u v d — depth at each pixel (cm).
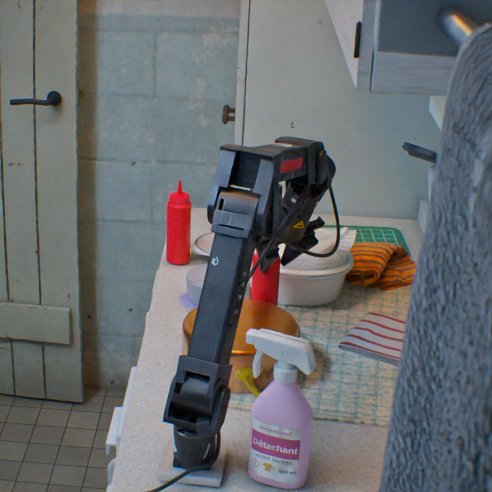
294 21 220.3
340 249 188.4
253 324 167.0
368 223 233.8
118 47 282.2
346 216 237.1
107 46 282.1
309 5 218.8
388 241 223.4
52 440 298.9
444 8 32.2
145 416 154.5
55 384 315.1
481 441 19.3
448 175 24.6
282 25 220.8
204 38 280.7
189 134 292.6
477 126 22.3
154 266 310.6
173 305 190.0
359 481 141.7
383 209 238.8
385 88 135.6
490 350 19.0
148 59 283.6
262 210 137.2
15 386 317.0
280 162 139.5
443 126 25.9
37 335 305.6
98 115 290.3
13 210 291.3
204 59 283.2
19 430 302.4
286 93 227.4
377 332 181.3
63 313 301.6
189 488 138.2
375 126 230.3
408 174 235.0
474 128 22.5
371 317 186.0
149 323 182.8
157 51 282.4
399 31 32.9
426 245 26.5
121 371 326.3
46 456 291.0
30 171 285.8
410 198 237.5
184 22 279.1
